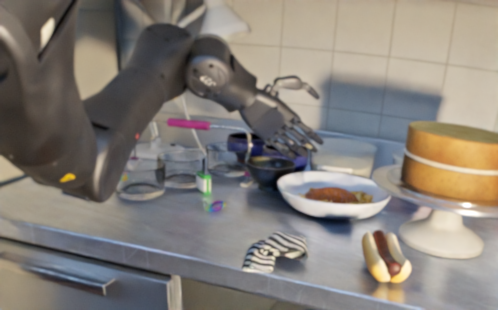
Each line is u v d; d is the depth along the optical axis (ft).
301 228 3.120
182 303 3.024
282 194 3.342
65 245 2.910
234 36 4.073
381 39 3.941
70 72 1.217
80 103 1.362
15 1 0.907
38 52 1.057
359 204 3.352
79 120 1.381
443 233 2.930
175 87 2.377
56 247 3.154
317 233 3.064
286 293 2.533
